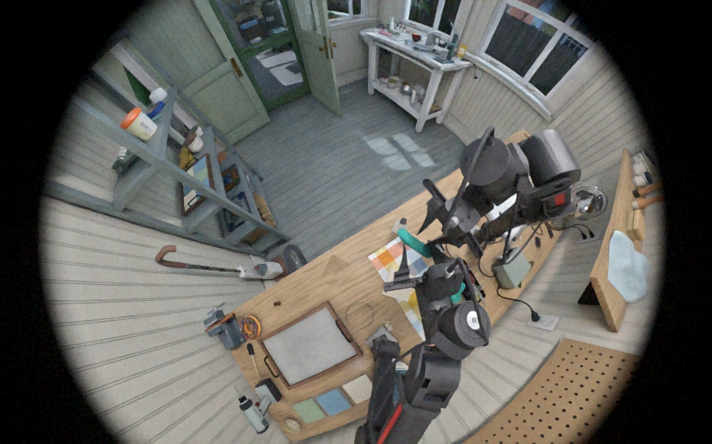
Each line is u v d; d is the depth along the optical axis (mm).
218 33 802
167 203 668
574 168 98
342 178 1730
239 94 1465
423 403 162
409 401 174
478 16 686
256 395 551
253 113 1795
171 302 469
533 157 135
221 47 924
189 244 731
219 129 1672
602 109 424
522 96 872
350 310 608
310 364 546
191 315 531
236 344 543
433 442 270
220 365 509
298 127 1989
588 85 424
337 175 1743
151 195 567
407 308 596
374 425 236
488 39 790
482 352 484
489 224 488
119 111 410
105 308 225
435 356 200
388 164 1752
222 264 942
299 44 1372
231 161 1267
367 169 1745
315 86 1879
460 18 792
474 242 248
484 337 152
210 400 364
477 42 860
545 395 186
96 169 291
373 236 676
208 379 417
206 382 402
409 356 547
